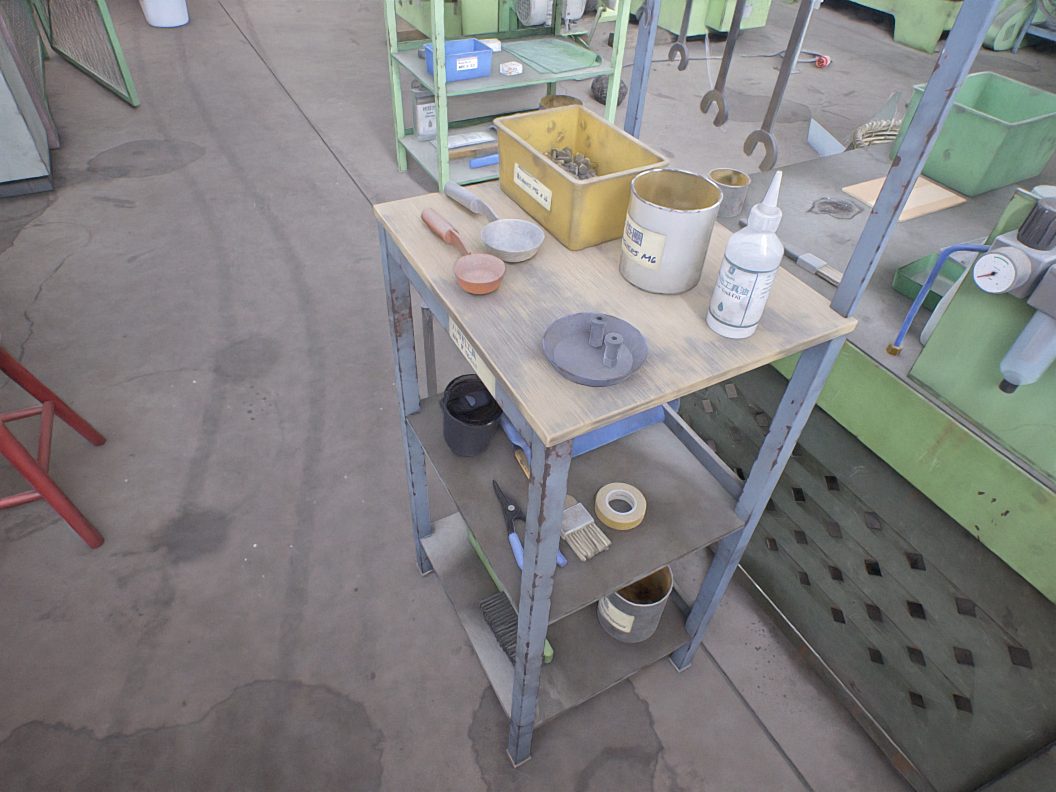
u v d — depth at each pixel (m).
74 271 2.092
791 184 1.207
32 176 2.359
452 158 2.488
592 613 1.195
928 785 1.046
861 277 0.673
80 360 1.798
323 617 1.301
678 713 1.202
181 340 1.878
